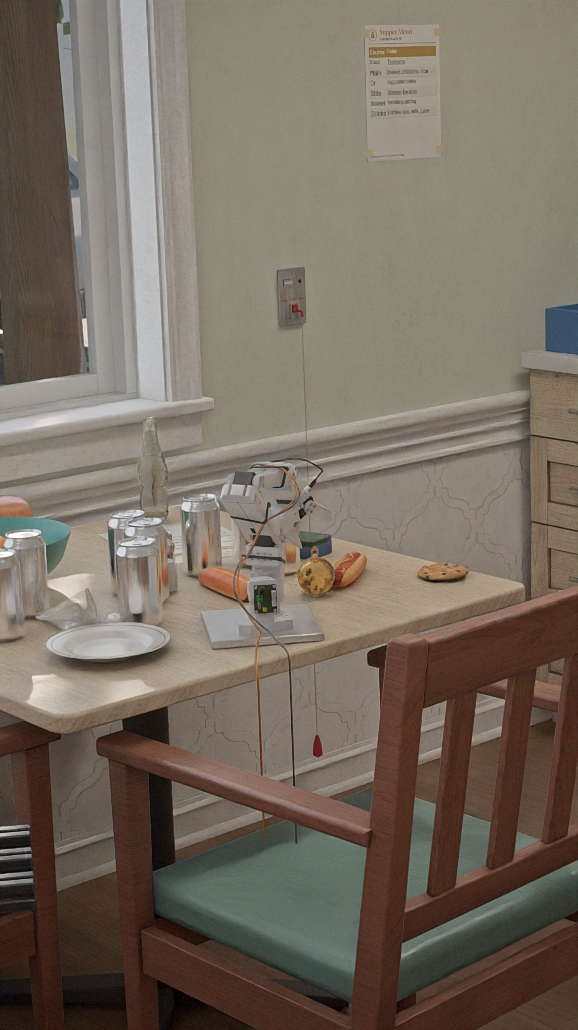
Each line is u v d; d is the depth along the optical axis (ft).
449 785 7.540
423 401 13.888
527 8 13.979
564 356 14.053
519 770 7.850
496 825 7.857
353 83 13.004
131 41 11.993
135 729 10.282
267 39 12.471
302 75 12.706
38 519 10.623
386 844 7.354
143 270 12.309
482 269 14.079
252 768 13.329
